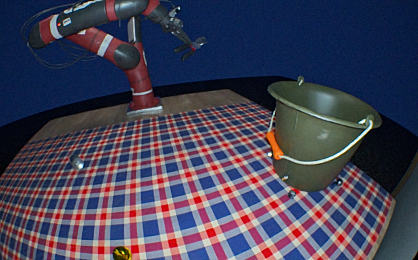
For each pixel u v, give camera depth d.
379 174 0.891
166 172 0.420
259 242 0.220
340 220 0.202
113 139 0.585
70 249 0.154
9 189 0.190
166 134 0.619
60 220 0.211
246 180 0.381
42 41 0.260
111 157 0.475
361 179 0.281
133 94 0.862
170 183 0.382
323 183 0.274
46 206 0.227
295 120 0.270
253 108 0.844
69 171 0.382
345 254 0.121
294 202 0.292
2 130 2.154
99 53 0.522
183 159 0.474
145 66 0.841
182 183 0.382
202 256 0.205
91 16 0.297
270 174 0.391
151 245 0.220
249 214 0.285
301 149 0.275
